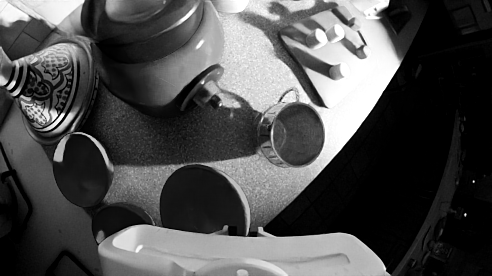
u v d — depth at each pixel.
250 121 0.295
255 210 0.309
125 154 0.243
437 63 1.593
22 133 0.170
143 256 0.068
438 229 0.778
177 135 0.265
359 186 1.620
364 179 1.637
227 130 0.286
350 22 0.324
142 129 0.248
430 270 1.370
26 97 0.102
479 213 1.032
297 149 0.282
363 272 0.066
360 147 1.577
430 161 1.049
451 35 1.203
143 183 0.254
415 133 1.435
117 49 0.084
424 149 1.198
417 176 1.094
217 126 0.281
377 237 1.022
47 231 0.194
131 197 0.249
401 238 0.843
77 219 0.222
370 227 1.139
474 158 1.658
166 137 0.260
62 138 0.160
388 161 1.519
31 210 0.172
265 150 0.221
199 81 0.155
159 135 0.257
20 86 0.088
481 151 1.424
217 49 0.157
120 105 0.235
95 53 0.101
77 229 0.222
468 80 1.154
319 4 0.322
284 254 0.100
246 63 0.286
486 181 1.142
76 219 0.221
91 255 0.230
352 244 0.101
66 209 0.214
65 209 0.213
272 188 0.315
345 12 0.334
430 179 0.951
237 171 0.295
